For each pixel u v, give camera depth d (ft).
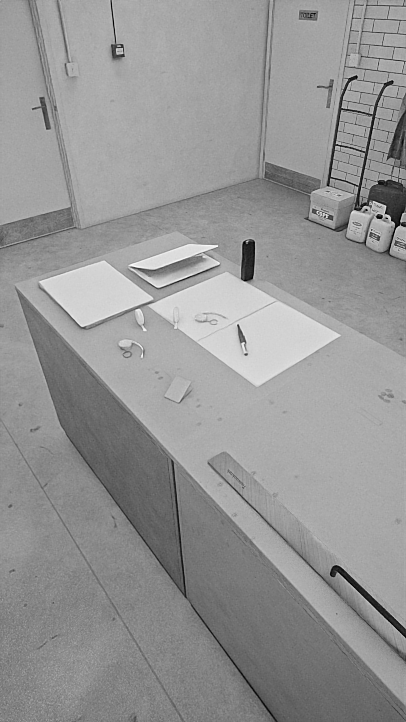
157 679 4.804
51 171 12.577
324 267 11.823
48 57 10.973
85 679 4.807
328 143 14.399
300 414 3.897
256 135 16.292
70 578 5.630
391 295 10.737
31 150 11.982
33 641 5.090
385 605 2.684
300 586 2.780
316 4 12.869
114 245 12.896
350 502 3.230
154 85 13.010
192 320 5.003
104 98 12.314
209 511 3.422
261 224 13.982
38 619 5.267
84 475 6.819
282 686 3.776
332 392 4.106
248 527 3.085
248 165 16.762
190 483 3.500
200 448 3.615
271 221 14.156
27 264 12.035
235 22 13.615
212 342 4.691
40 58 11.071
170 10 12.255
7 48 10.556
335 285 11.109
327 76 13.502
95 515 6.301
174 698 4.675
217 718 4.545
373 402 4.005
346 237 13.227
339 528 3.076
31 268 11.863
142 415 3.897
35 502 6.465
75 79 11.625
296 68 14.205
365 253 12.430
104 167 13.291
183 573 4.928
